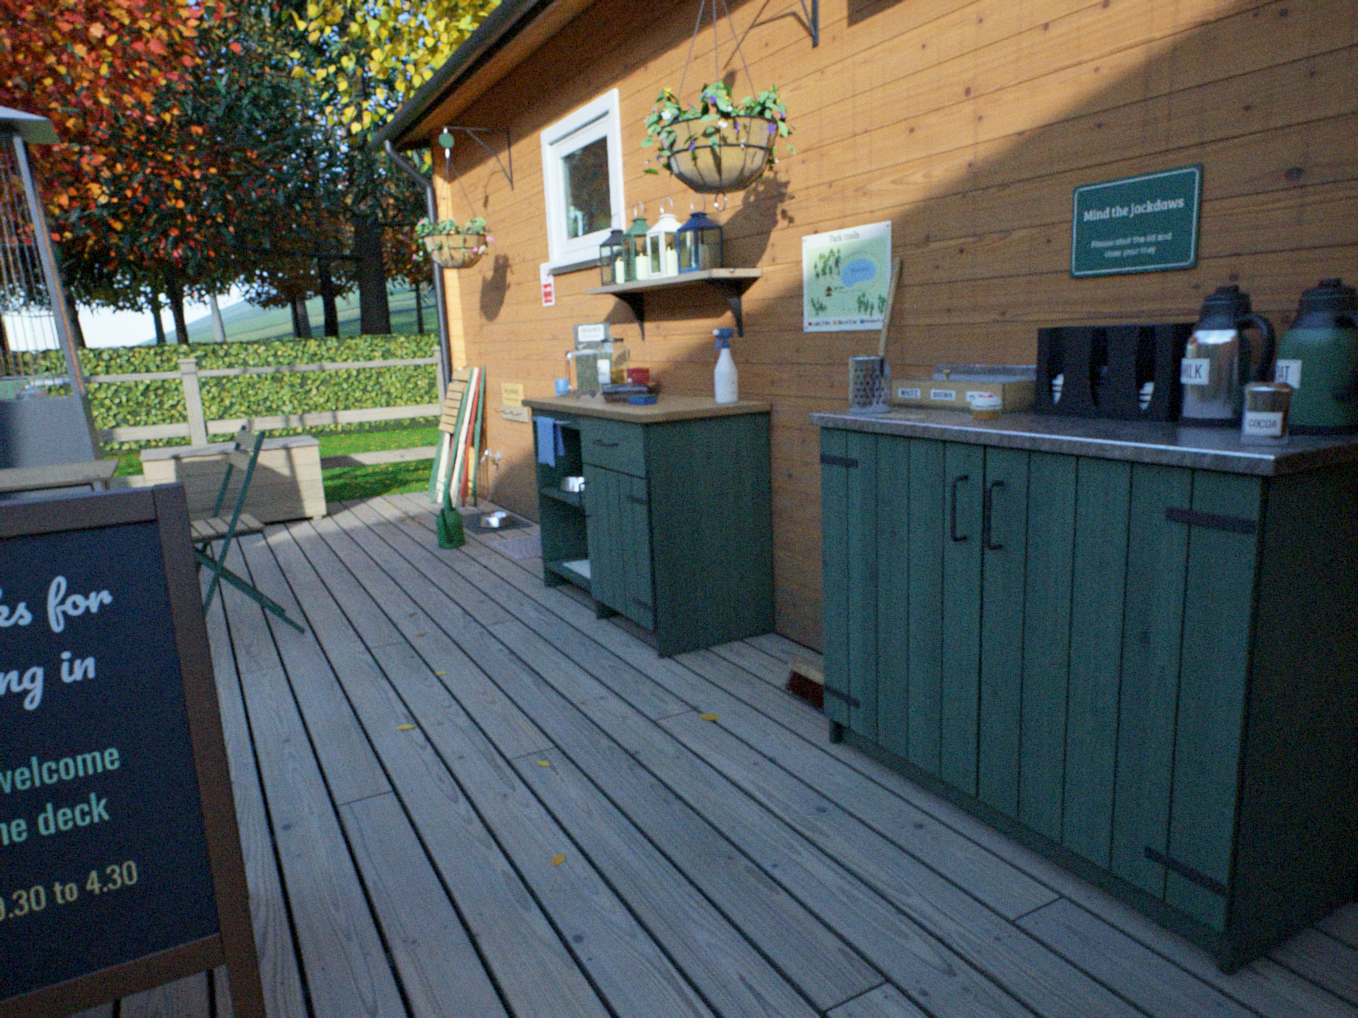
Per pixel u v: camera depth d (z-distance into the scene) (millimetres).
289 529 5803
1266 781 1519
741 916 1780
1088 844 1759
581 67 4232
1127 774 1661
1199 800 1543
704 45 3313
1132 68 1917
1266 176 1717
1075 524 1690
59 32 11166
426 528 5637
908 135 2498
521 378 5552
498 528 5515
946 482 1958
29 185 3969
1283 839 1578
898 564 2129
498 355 5880
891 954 1654
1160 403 1796
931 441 1981
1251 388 1442
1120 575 1617
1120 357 1858
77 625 1393
